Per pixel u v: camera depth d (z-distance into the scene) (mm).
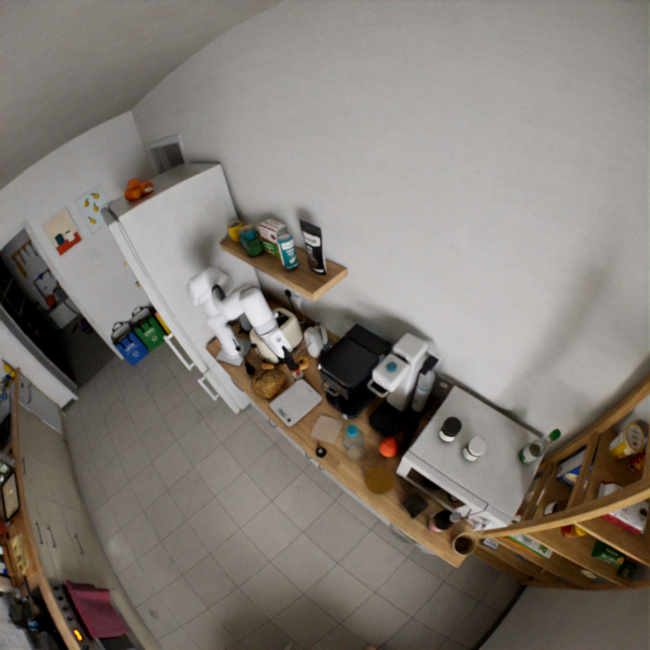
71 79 396
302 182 989
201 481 1926
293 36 546
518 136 409
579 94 249
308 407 1320
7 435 1387
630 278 369
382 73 507
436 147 567
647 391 382
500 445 827
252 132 977
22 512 829
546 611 632
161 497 1821
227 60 755
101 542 1461
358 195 850
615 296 420
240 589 1330
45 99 393
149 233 1146
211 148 1265
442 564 1331
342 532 1603
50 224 1683
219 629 1083
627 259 357
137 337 2768
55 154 1410
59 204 1683
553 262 520
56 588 593
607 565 398
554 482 720
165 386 2608
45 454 1562
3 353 1627
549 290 567
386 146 661
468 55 350
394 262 930
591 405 601
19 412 1503
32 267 2993
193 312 1555
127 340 2649
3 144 430
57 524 1105
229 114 985
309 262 1096
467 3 250
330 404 1315
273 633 1089
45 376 2143
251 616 1181
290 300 1730
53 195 1591
